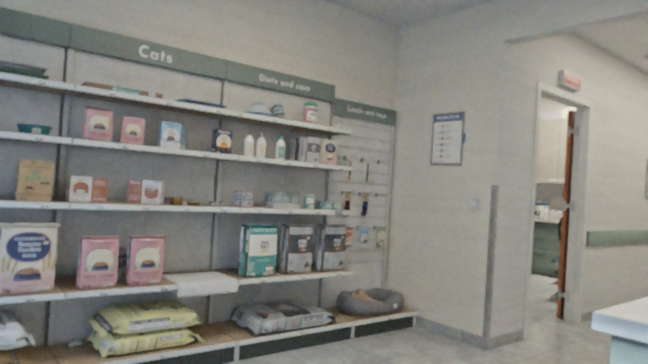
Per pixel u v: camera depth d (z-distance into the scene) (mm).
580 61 4554
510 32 3697
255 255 3238
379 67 4466
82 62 2873
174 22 3252
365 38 4346
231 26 3517
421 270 4228
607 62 4936
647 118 5684
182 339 2896
